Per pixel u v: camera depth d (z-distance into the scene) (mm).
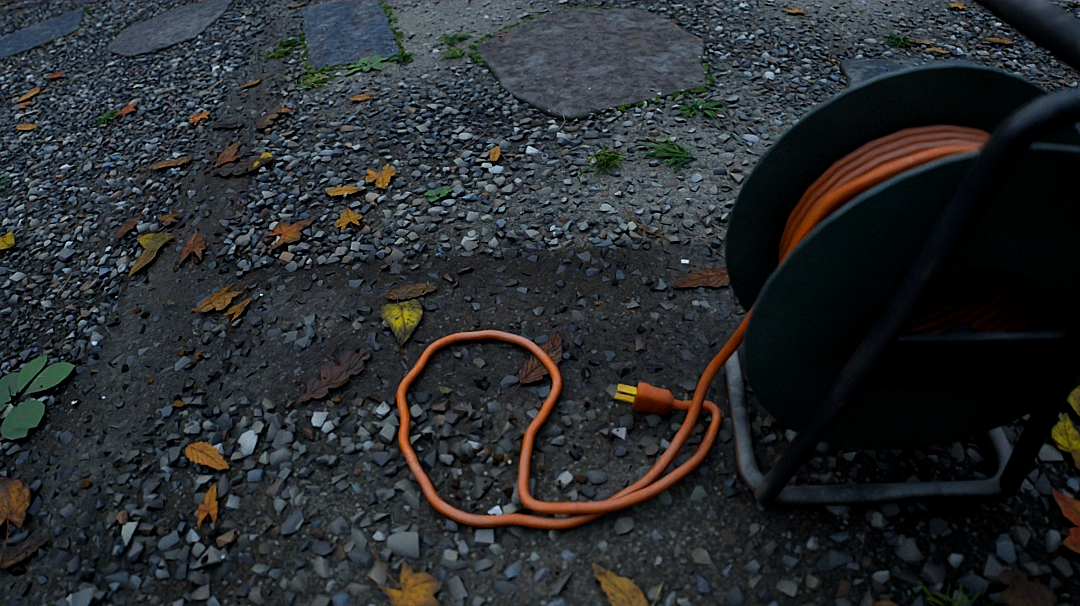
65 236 833
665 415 537
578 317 630
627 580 426
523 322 630
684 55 1072
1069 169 273
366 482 511
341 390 583
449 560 449
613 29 1190
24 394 603
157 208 868
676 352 584
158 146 1026
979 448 476
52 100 1284
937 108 358
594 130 912
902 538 429
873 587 407
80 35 1672
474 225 763
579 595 427
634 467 502
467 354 603
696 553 440
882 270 329
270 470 526
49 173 1002
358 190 836
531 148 877
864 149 376
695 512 467
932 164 283
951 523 433
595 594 426
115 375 620
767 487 440
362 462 527
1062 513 419
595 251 702
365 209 803
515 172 844
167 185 911
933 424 423
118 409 585
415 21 1344
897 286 310
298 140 976
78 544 476
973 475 458
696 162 825
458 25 1294
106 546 477
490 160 867
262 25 1475
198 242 776
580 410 548
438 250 728
